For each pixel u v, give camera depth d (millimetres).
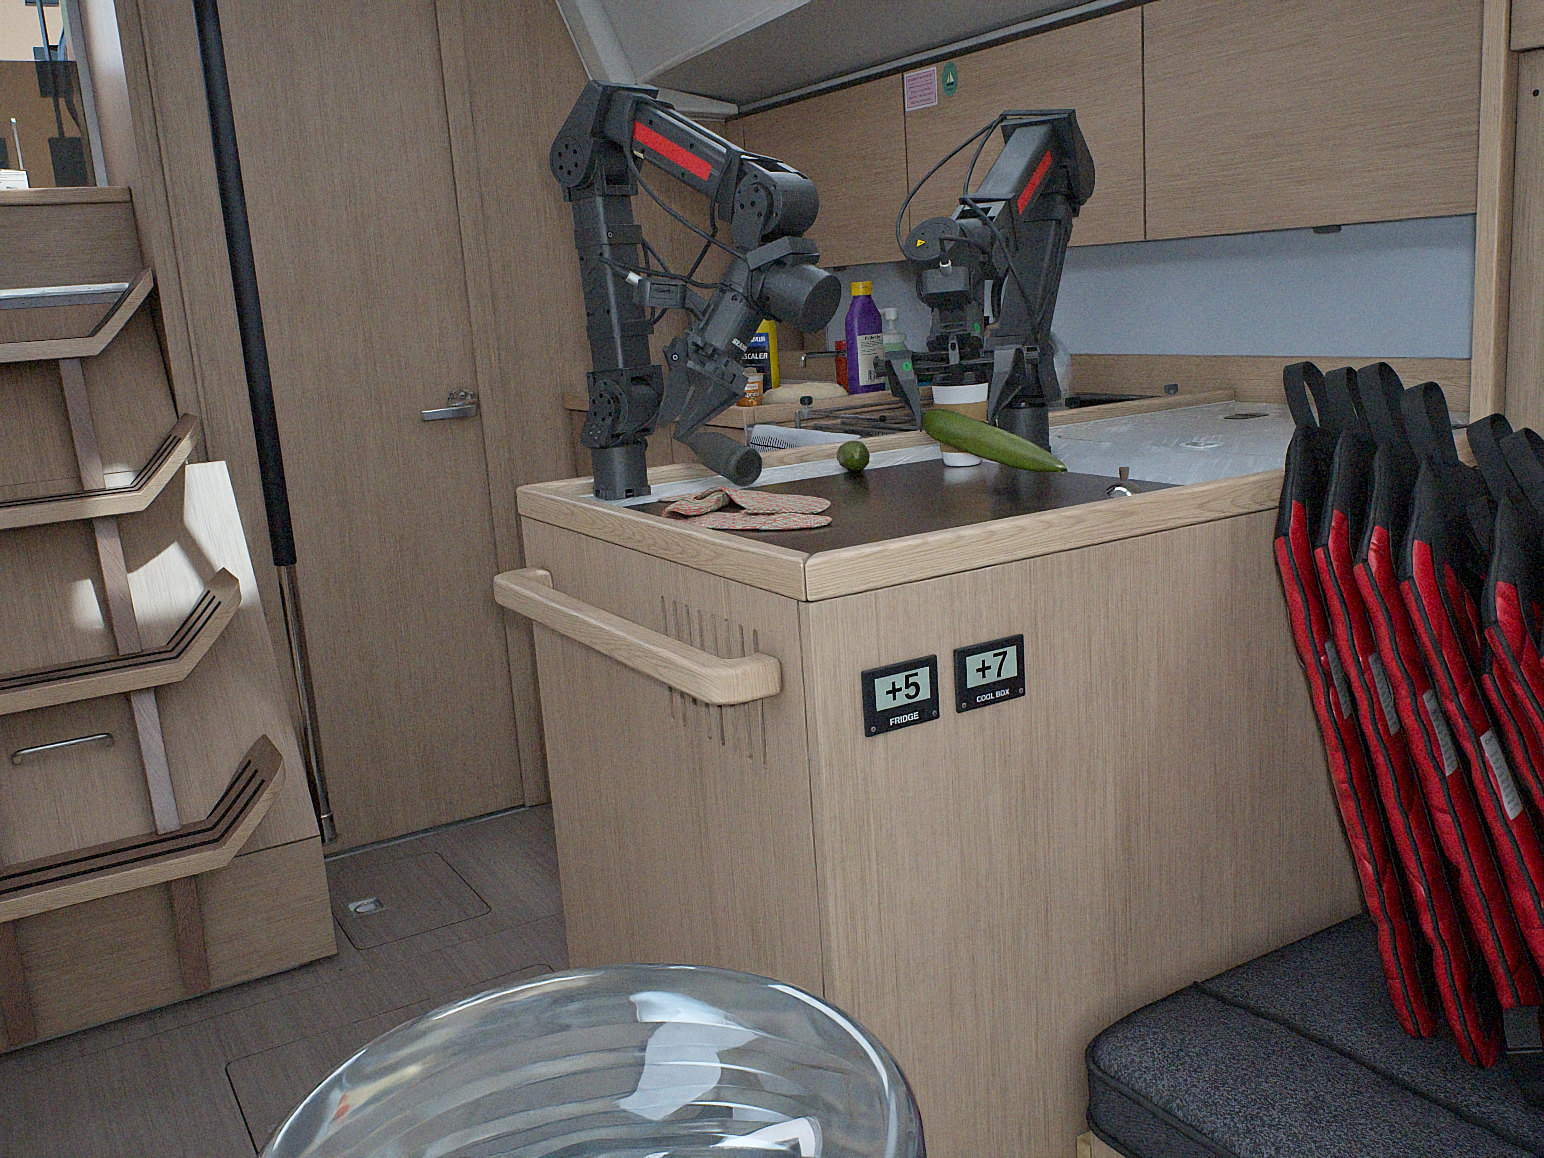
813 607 1051
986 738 1157
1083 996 1260
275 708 2488
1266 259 2140
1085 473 1500
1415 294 1933
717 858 1268
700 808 1283
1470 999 1127
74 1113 2048
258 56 2640
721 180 1355
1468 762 1028
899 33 2456
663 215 3104
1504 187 1399
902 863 1131
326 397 2794
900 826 1124
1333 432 1277
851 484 1514
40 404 2568
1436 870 1120
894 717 1098
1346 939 1365
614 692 1420
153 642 2457
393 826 2995
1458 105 1651
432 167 2834
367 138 2762
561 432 3057
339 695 2895
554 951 2448
